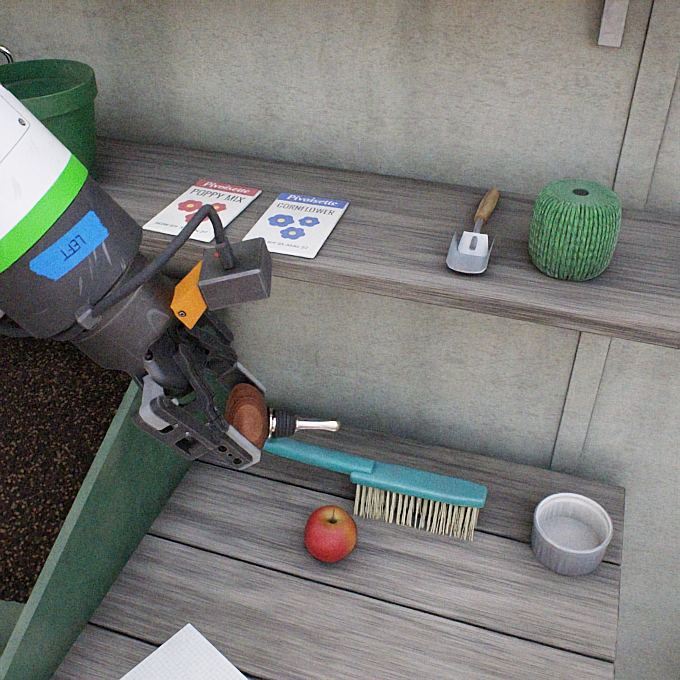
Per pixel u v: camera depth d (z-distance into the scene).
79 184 0.458
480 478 1.004
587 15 0.712
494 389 1.000
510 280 0.681
